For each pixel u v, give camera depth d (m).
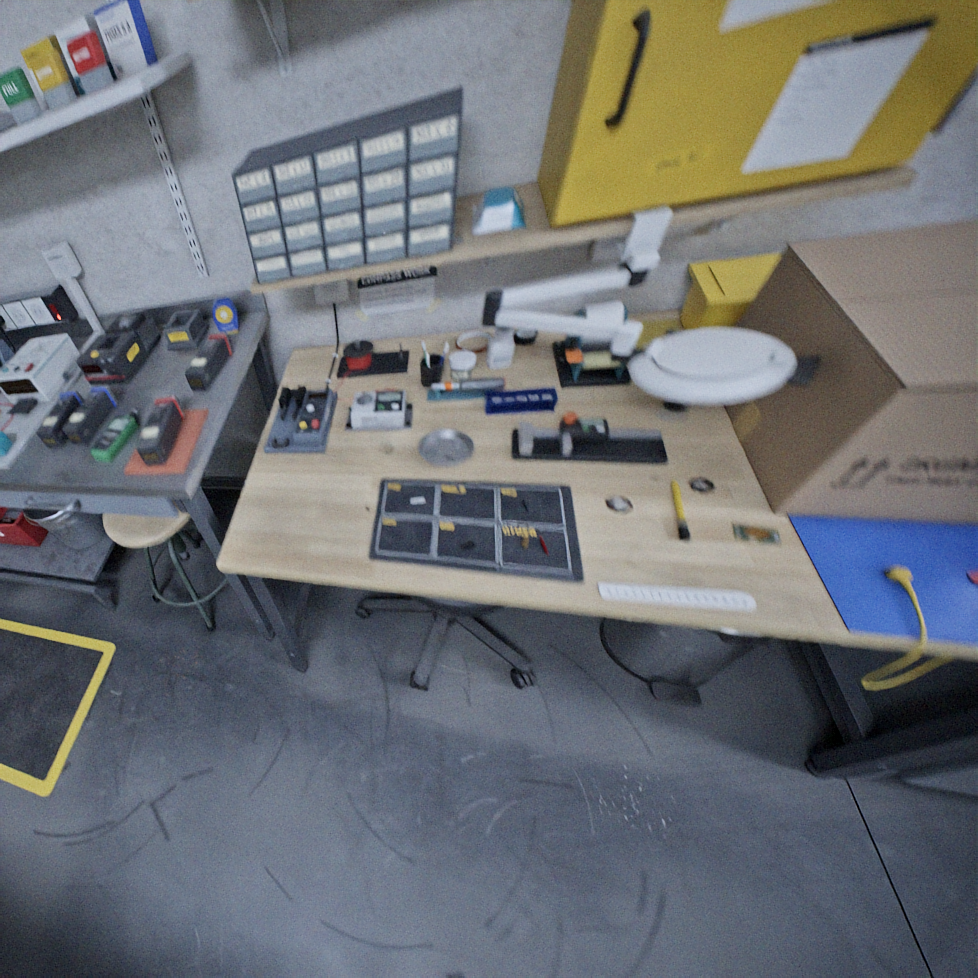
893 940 0.836
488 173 0.896
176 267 1.248
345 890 1.107
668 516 0.709
